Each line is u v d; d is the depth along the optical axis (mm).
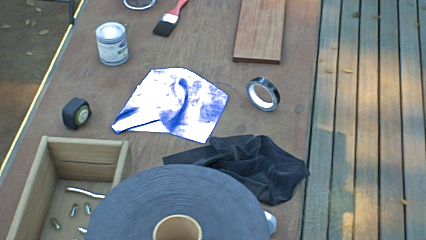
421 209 2626
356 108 3064
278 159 1803
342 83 3114
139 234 1182
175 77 2030
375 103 3021
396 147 2844
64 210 1670
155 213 1211
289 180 1728
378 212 2675
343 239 2542
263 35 2127
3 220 1693
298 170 1755
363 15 3447
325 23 3411
